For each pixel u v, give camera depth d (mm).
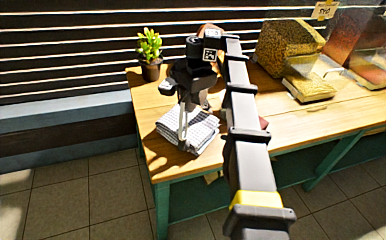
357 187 1461
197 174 773
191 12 1131
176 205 1083
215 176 1141
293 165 1325
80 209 1194
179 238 1137
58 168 1358
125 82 1270
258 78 1108
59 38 1007
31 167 1332
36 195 1226
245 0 1184
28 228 1103
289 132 850
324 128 885
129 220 1178
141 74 1038
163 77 1037
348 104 1020
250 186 233
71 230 1115
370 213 1335
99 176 1347
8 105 1123
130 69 1060
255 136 279
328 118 933
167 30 1154
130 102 1249
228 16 1215
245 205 208
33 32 957
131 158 1463
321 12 916
